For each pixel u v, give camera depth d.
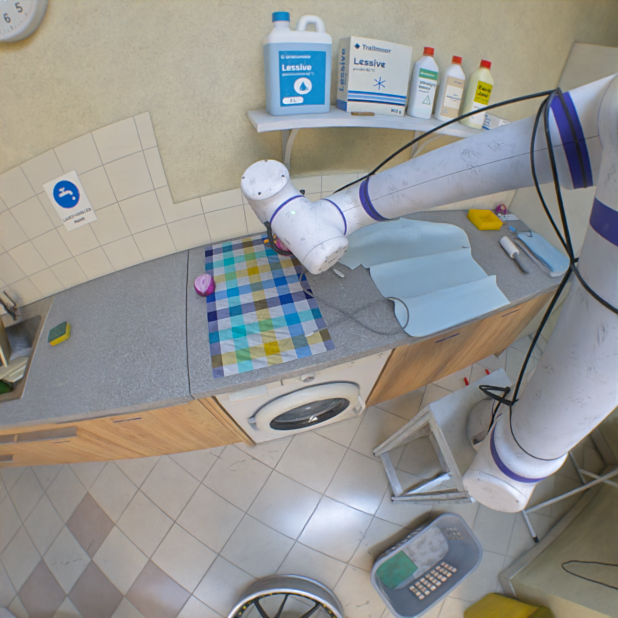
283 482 1.245
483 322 0.995
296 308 0.801
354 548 1.010
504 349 1.614
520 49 0.565
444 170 0.339
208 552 0.961
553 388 0.229
